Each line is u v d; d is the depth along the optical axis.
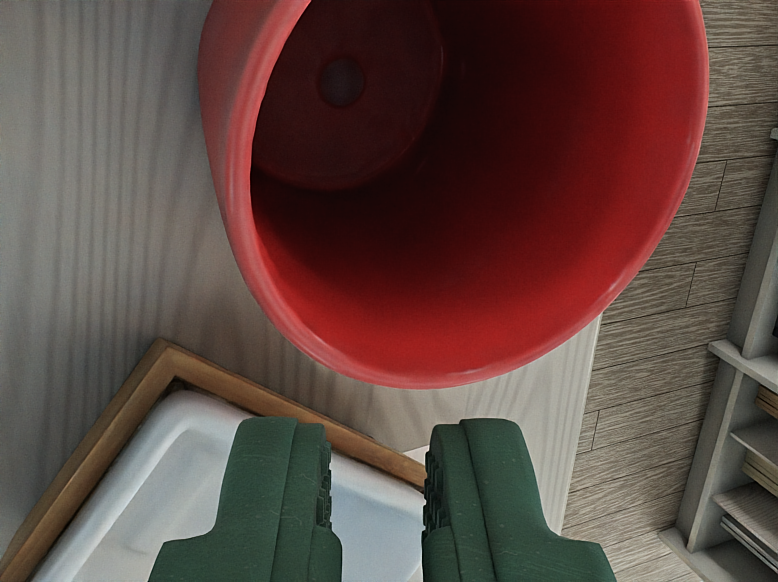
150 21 0.208
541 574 0.070
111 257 0.230
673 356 1.685
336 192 0.241
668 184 0.182
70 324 0.234
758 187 1.573
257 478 0.083
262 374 0.270
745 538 1.826
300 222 0.217
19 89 0.202
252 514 0.078
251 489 0.081
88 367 0.242
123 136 0.217
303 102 0.226
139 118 0.217
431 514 0.093
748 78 1.437
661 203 0.183
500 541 0.074
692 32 0.164
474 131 0.232
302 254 0.195
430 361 0.178
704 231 1.560
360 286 0.197
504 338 0.187
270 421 0.094
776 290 1.594
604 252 0.191
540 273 0.198
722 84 1.416
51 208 0.217
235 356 0.262
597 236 0.193
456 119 0.238
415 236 0.222
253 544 0.073
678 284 1.594
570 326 0.186
